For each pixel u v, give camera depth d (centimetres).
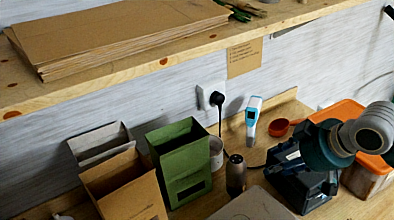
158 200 76.8
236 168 83.3
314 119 96.8
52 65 43.8
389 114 47.3
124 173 73.8
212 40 55.7
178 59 52.5
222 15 57.2
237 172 83.9
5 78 45.1
